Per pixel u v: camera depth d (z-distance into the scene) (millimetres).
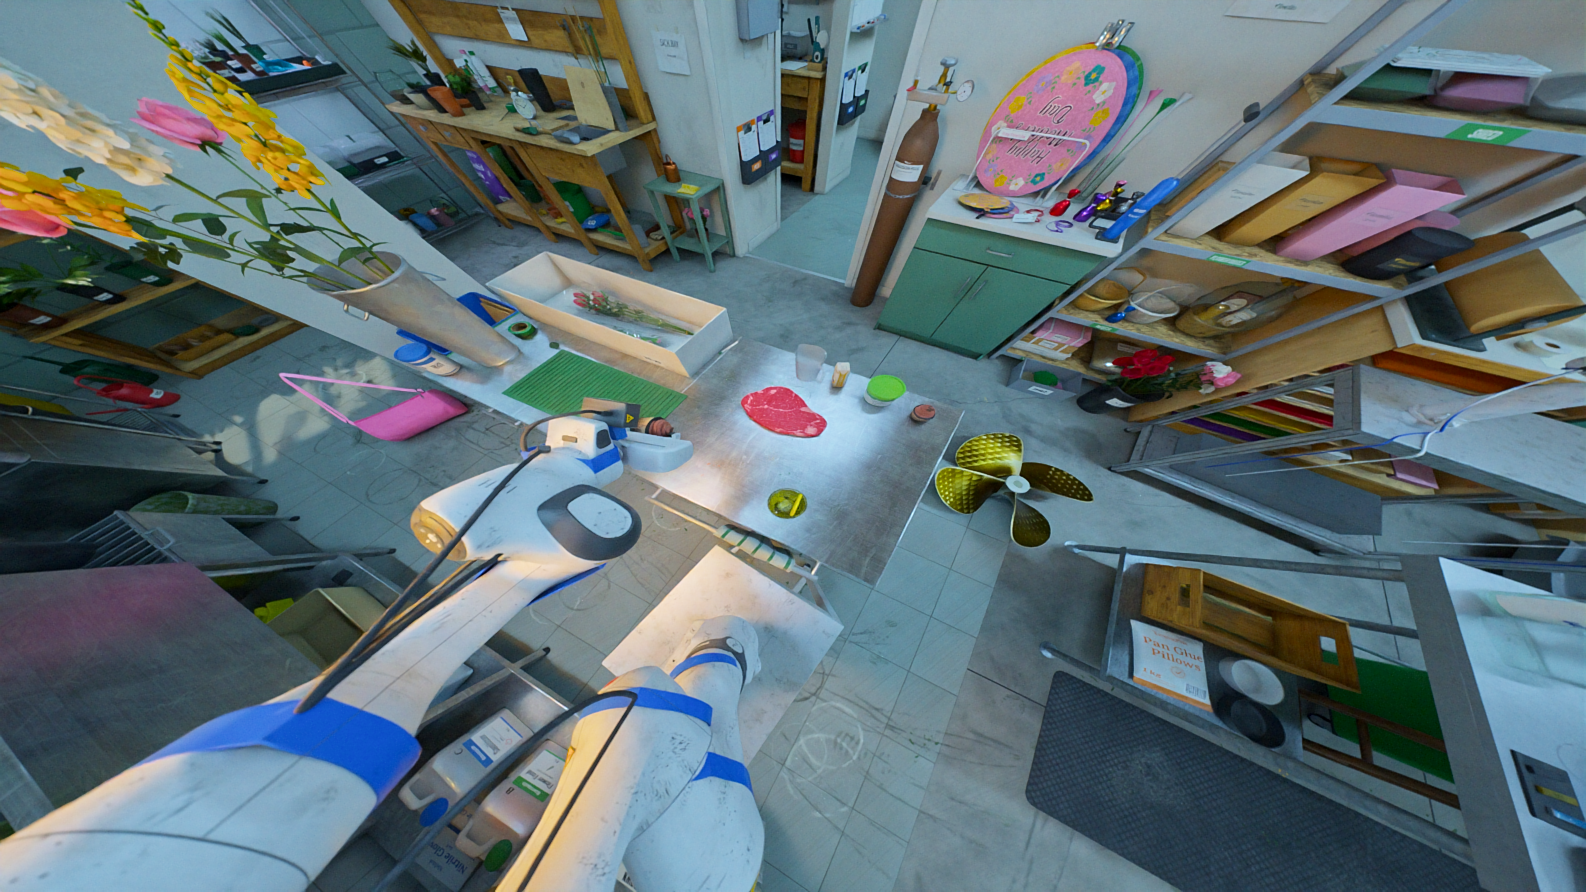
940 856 1000
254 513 1466
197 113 900
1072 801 1054
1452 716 543
